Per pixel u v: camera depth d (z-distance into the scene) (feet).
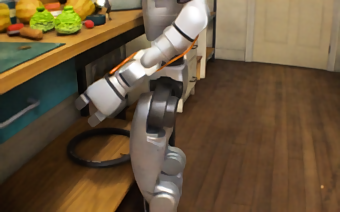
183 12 2.493
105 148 5.366
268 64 12.408
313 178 5.751
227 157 6.489
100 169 4.813
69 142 5.329
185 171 6.061
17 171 4.669
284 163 6.248
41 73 2.291
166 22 2.905
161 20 2.898
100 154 5.195
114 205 4.083
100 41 2.852
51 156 5.098
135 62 2.609
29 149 5.125
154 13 2.865
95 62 6.949
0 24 2.936
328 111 8.473
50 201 4.090
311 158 6.377
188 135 7.315
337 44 11.420
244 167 6.159
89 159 5.054
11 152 4.692
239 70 11.637
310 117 8.135
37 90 2.270
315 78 11.011
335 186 5.483
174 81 3.207
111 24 3.199
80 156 5.126
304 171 5.971
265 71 11.588
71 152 5.034
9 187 4.297
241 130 7.521
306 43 11.797
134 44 8.064
